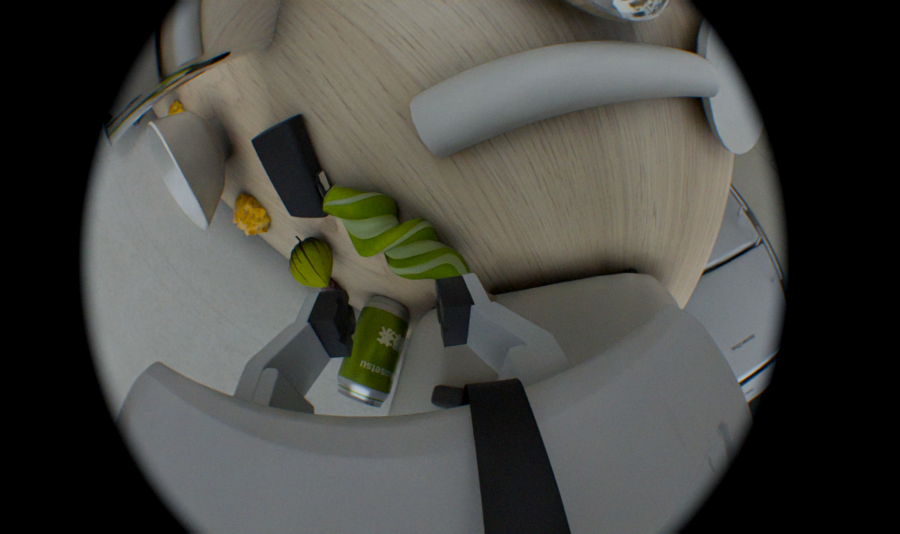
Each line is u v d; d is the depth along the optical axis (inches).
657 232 3.12
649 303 2.96
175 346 3.45
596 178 3.04
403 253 4.52
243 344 6.71
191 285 4.99
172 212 4.17
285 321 8.91
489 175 3.82
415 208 4.99
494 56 2.09
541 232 4.53
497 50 2.00
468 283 2.58
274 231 7.72
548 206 3.94
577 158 2.92
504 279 6.33
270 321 8.25
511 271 5.94
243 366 6.34
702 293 5.96
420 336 7.20
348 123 3.49
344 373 7.27
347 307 2.79
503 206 4.30
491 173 3.77
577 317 3.94
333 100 3.08
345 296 2.63
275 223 7.16
